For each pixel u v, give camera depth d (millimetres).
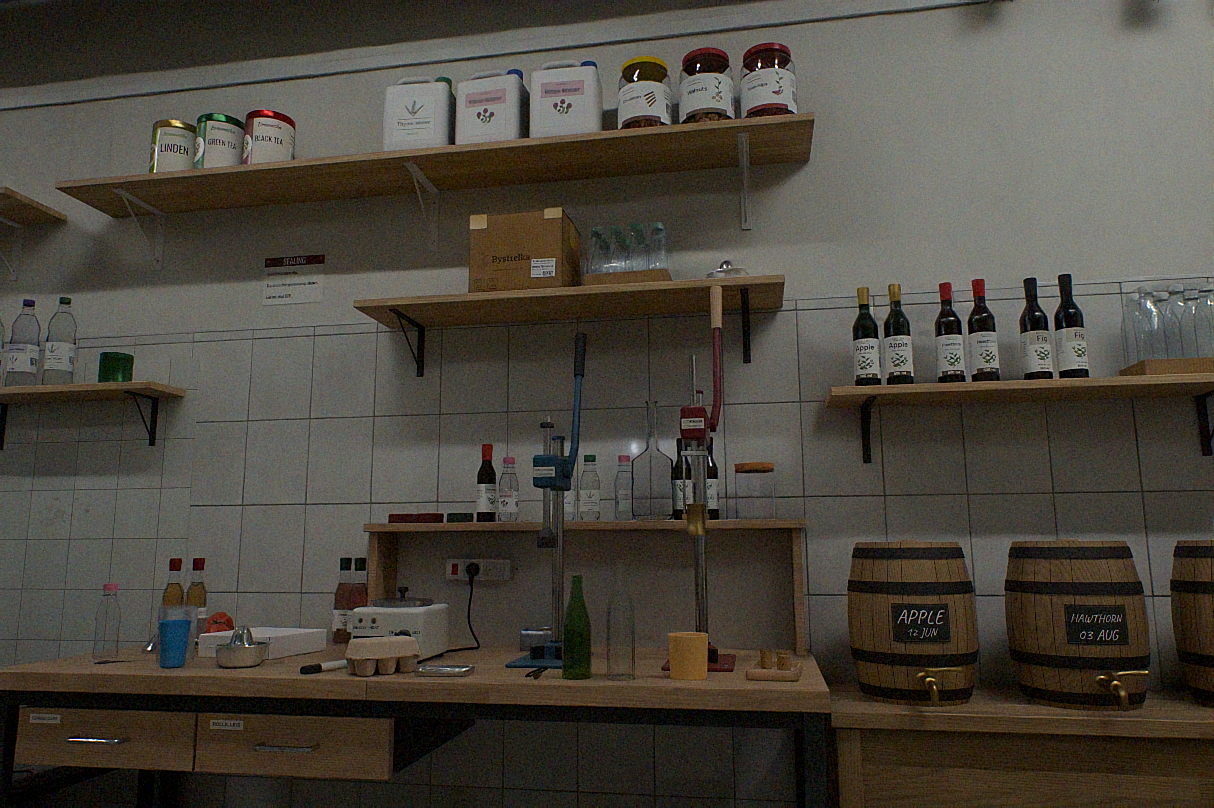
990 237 2270
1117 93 2270
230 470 2562
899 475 2218
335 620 2297
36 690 1829
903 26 2403
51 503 2650
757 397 2315
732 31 2493
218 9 2832
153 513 2582
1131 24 2291
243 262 2665
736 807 2164
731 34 2492
